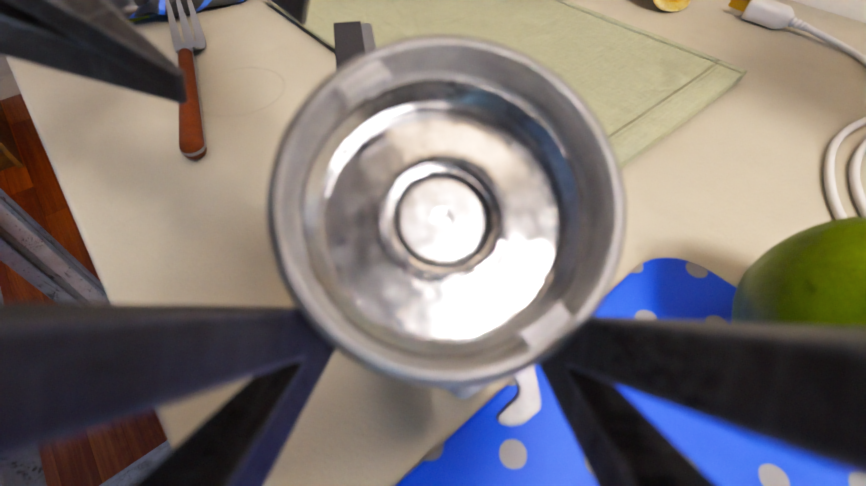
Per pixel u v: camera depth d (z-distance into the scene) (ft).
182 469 0.196
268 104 0.993
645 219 0.767
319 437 0.536
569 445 0.525
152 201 0.796
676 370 0.165
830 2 1.298
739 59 1.122
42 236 1.561
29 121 5.959
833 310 0.424
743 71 1.020
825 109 0.980
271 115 0.966
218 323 0.174
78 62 0.303
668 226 0.756
